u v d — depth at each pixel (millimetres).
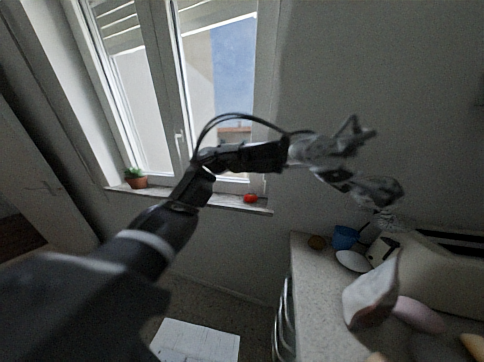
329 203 471
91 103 719
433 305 283
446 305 274
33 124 821
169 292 184
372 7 272
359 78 320
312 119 382
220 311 865
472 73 269
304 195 486
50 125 773
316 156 202
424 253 276
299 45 327
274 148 239
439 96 294
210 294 963
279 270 704
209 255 848
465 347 240
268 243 645
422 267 276
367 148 372
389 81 307
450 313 278
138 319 135
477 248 275
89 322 93
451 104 294
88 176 885
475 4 238
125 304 119
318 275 372
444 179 351
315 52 323
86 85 692
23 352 69
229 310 870
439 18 254
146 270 153
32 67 623
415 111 315
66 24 605
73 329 85
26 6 512
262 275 768
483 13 239
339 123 367
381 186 198
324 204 478
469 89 278
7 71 688
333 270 386
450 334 256
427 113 310
